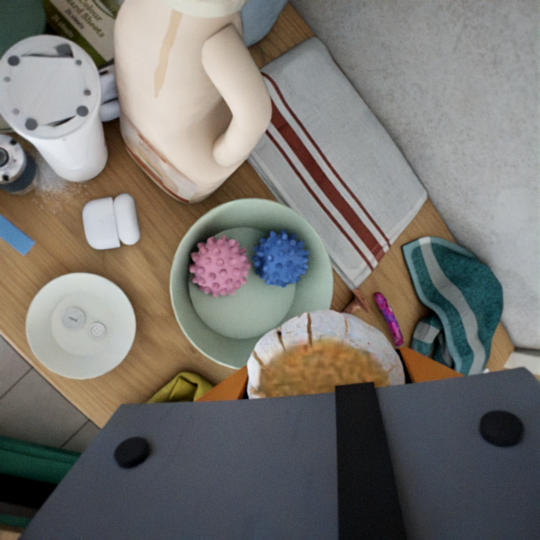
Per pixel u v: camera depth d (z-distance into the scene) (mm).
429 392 56
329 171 440
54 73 203
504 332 586
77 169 268
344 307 451
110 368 323
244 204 353
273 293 408
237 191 399
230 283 331
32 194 316
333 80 443
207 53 175
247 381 113
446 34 333
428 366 98
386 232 470
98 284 327
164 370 363
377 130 467
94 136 260
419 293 494
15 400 778
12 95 193
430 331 475
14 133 308
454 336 474
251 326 396
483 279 488
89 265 336
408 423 50
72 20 290
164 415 63
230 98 194
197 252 349
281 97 412
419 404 53
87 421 846
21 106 195
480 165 420
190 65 179
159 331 362
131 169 354
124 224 320
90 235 320
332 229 438
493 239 487
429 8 324
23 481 642
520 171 382
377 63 423
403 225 488
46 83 201
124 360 347
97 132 262
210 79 199
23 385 788
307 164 428
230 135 230
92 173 325
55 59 203
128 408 67
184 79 187
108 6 303
